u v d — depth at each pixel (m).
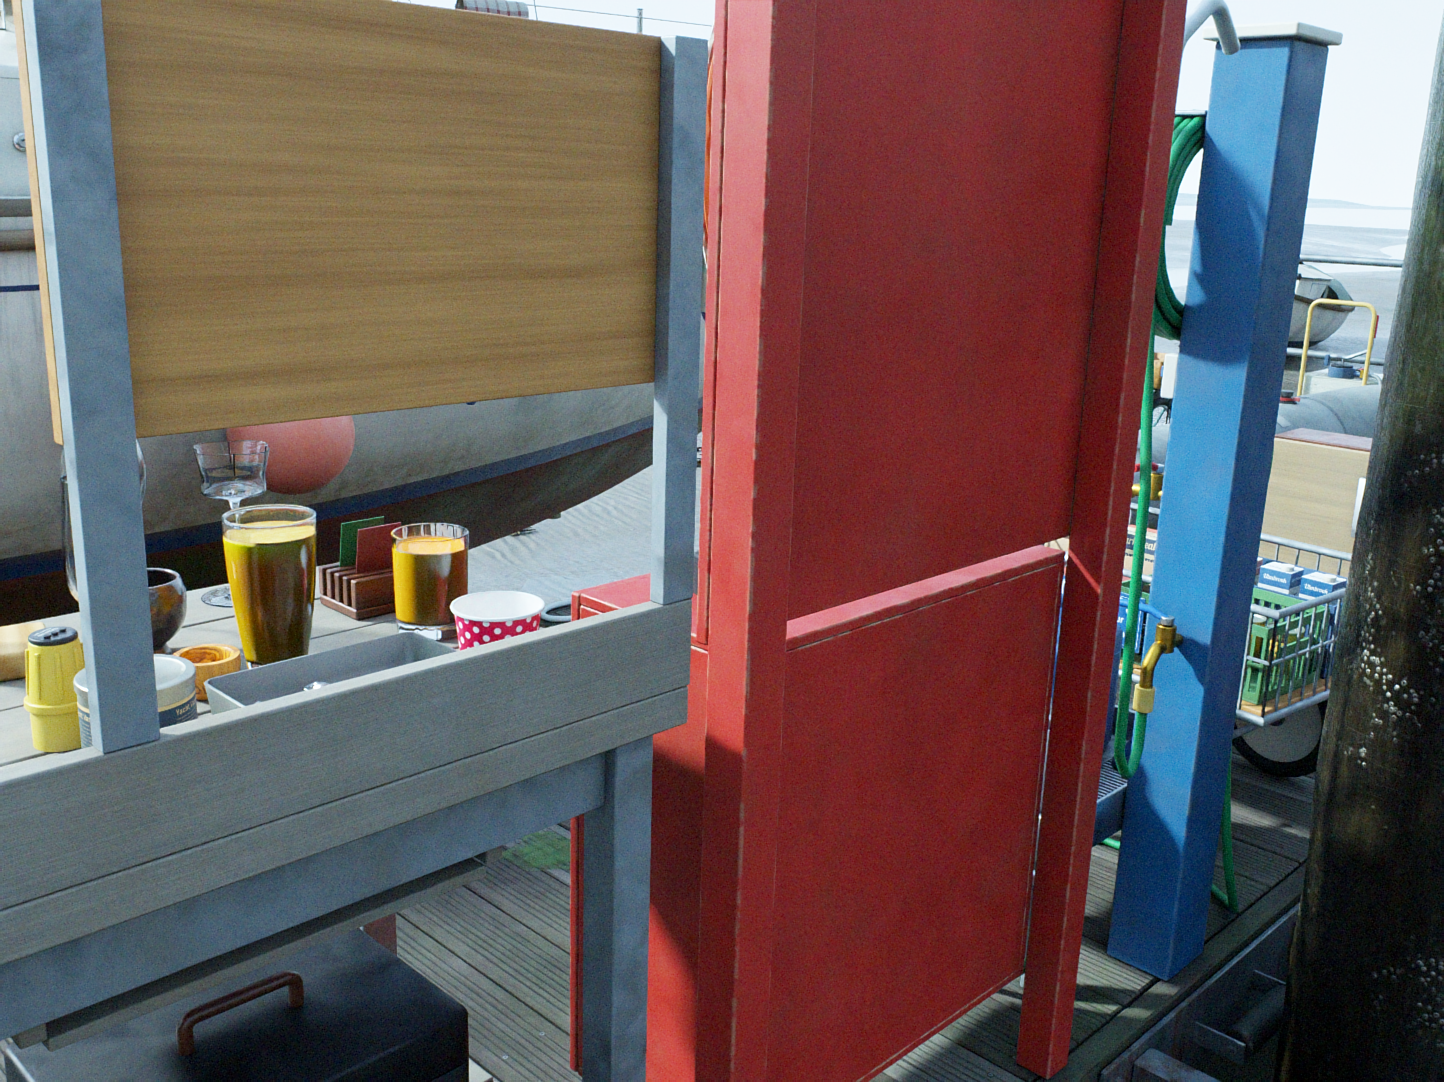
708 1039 1.514
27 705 1.124
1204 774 2.290
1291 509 3.737
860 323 1.483
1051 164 1.687
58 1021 1.039
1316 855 2.167
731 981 1.470
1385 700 1.996
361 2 0.962
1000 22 1.552
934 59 1.481
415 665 1.105
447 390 1.081
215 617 1.482
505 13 4.295
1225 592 2.196
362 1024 1.404
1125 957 2.414
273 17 0.919
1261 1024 2.385
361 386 1.025
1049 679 1.957
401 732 1.093
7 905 0.893
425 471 4.576
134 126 0.869
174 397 0.924
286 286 0.965
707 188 1.381
